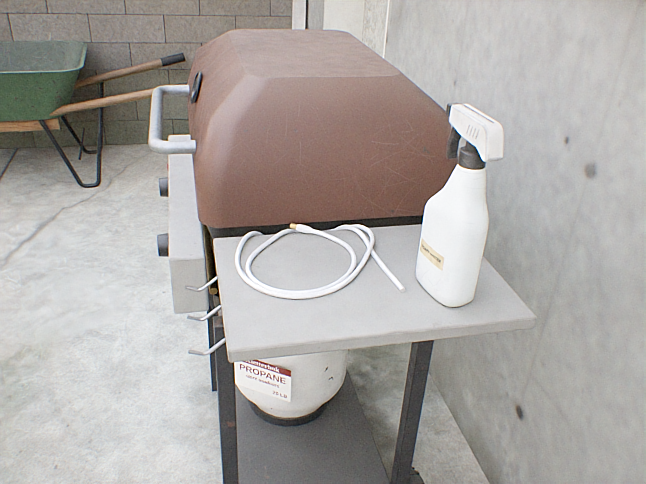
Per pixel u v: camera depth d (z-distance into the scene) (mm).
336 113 907
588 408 1154
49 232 2639
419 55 1841
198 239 990
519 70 1304
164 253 1081
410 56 1913
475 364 1617
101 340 2019
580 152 1122
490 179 1464
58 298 2216
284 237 918
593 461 1150
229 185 883
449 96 1655
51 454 1602
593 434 1144
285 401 1450
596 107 1070
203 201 901
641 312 997
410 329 732
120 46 3325
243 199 898
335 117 904
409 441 1260
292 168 900
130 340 2026
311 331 719
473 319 756
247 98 893
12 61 3131
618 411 1071
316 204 930
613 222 1048
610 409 1091
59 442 1638
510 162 1368
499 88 1392
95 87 3406
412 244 918
